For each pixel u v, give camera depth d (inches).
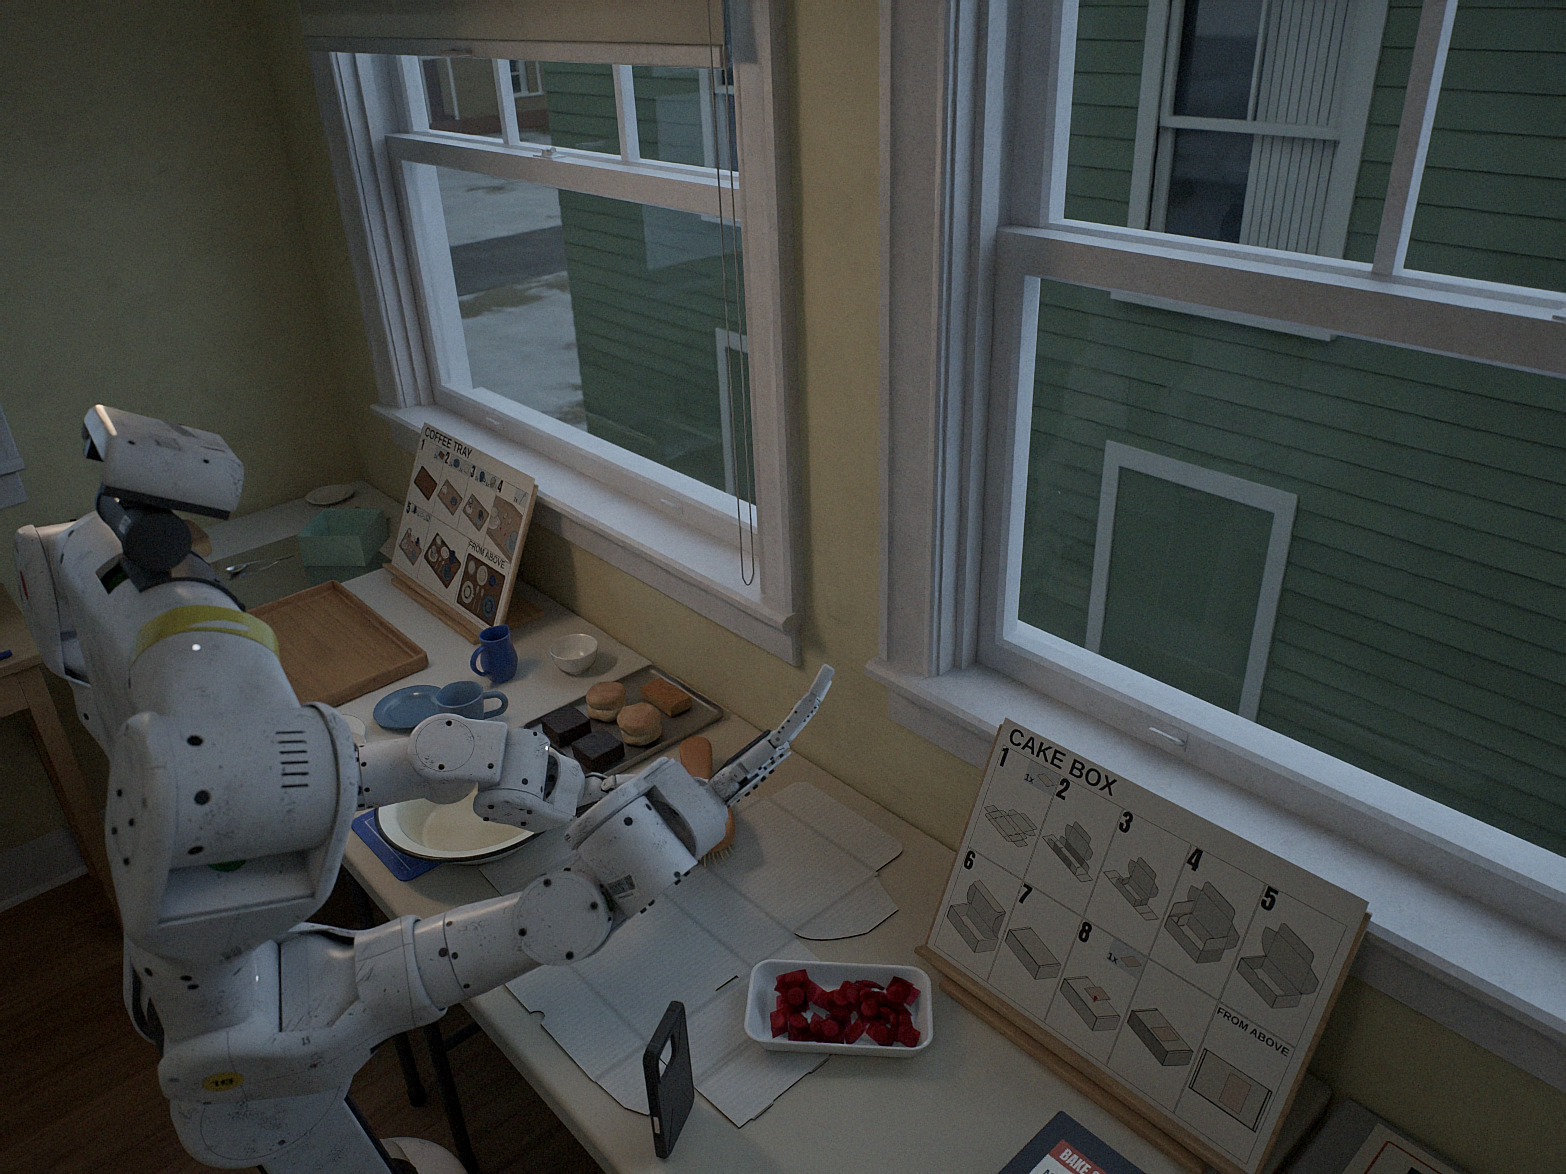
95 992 92.68
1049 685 55.78
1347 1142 45.50
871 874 59.98
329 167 92.13
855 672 63.10
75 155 87.38
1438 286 38.21
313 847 32.22
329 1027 36.26
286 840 30.95
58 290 89.58
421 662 79.17
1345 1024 46.59
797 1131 47.01
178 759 28.88
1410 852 44.38
